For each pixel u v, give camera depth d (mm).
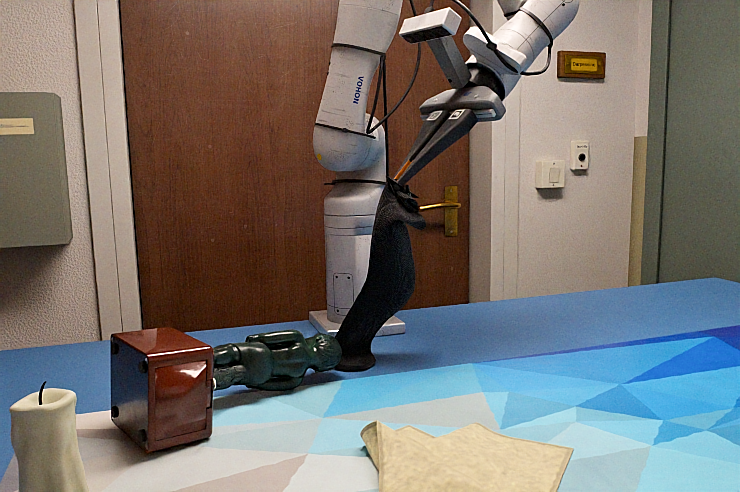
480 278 1740
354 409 699
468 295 1806
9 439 636
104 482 549
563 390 739
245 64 1511
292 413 691
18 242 1206
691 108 1567
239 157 1538
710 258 1545
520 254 1722
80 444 622
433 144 806
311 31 1552
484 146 1668
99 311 1372
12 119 1172
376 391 750
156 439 588
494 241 1675
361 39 888
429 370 817
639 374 784
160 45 1442
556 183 1690
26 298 1330
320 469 567
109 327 1384
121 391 634
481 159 1688
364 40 888
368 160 961
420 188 1708
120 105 1327
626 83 1758
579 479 539
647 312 1079
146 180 1475
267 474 560
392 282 827
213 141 1512
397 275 823
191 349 607
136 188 1470
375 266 816
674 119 1622
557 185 1692
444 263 1765
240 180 1547
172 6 1438
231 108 1515
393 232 776
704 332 952
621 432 626
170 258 1518
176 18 1445
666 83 1632
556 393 731
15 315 1328
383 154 984
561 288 1783
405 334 982
